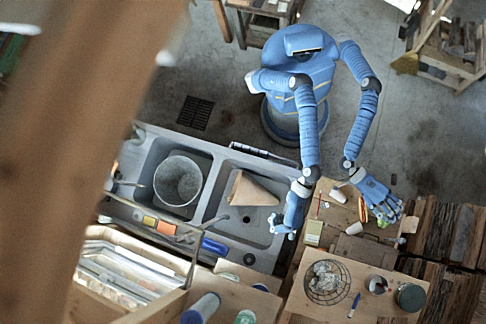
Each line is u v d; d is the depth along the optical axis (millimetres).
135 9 260
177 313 931
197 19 3039
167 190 1905
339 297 1101
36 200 215
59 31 192
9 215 189
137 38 280
